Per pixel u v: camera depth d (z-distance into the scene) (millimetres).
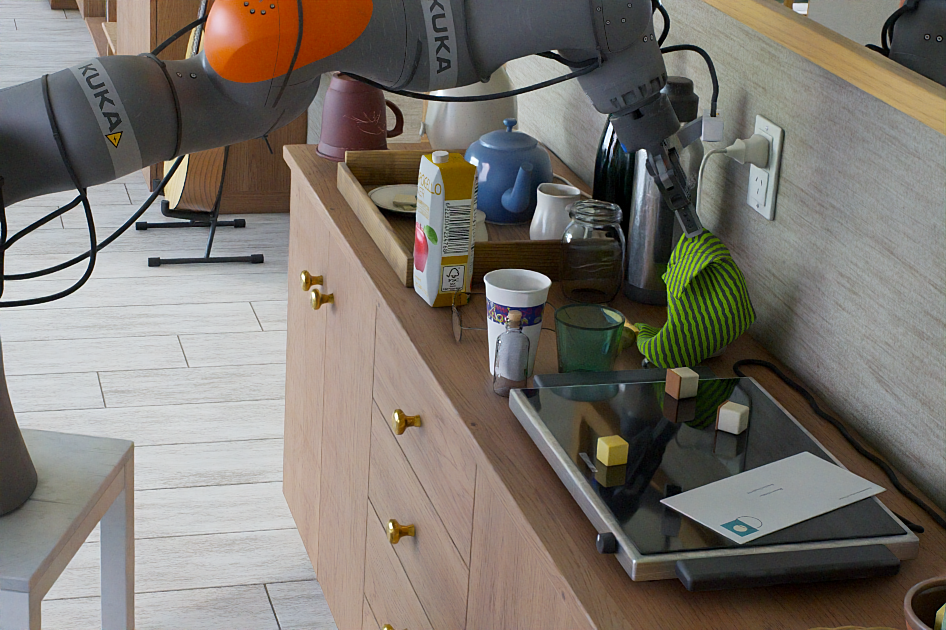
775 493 1956
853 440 2179
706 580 1790
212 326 4611
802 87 2332
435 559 2371
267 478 3846
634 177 2550
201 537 3593
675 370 2183
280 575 3473
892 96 2057
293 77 2180
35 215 5321
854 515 1923
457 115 3062
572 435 2066
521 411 2143
